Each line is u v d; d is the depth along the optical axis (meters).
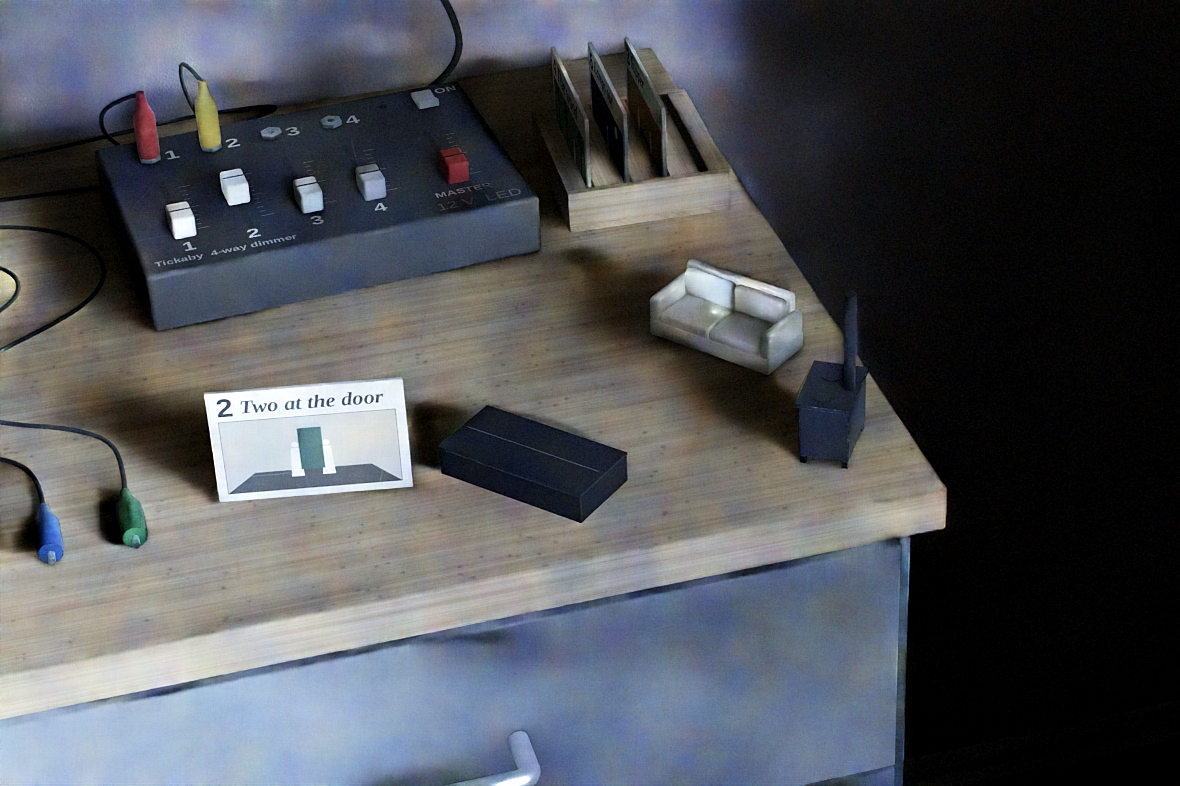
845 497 1.211
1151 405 1.898
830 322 1.338
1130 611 2.001
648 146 1.456
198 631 1.148
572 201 1.415
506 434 1.237
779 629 1.238
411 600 1.165
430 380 1.308
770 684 1.254
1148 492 1.941
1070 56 1.720
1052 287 1.817
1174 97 1.760
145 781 1.185
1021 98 1.728
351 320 1.359
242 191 1.387
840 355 1.312
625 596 1.207
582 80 1.576
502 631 1.194
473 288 1.381
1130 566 1.976
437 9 1.582
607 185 1.418
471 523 1.207
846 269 1.763
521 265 1.398
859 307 1.782
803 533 1.205
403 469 1.227
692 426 1.265
